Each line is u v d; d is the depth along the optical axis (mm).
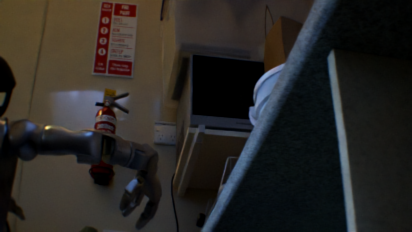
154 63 2413
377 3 519
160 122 2283
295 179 883
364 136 537
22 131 1207
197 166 1997
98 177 2052
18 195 2008
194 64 1903
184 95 2014
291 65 633
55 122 2185
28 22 2377
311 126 732
